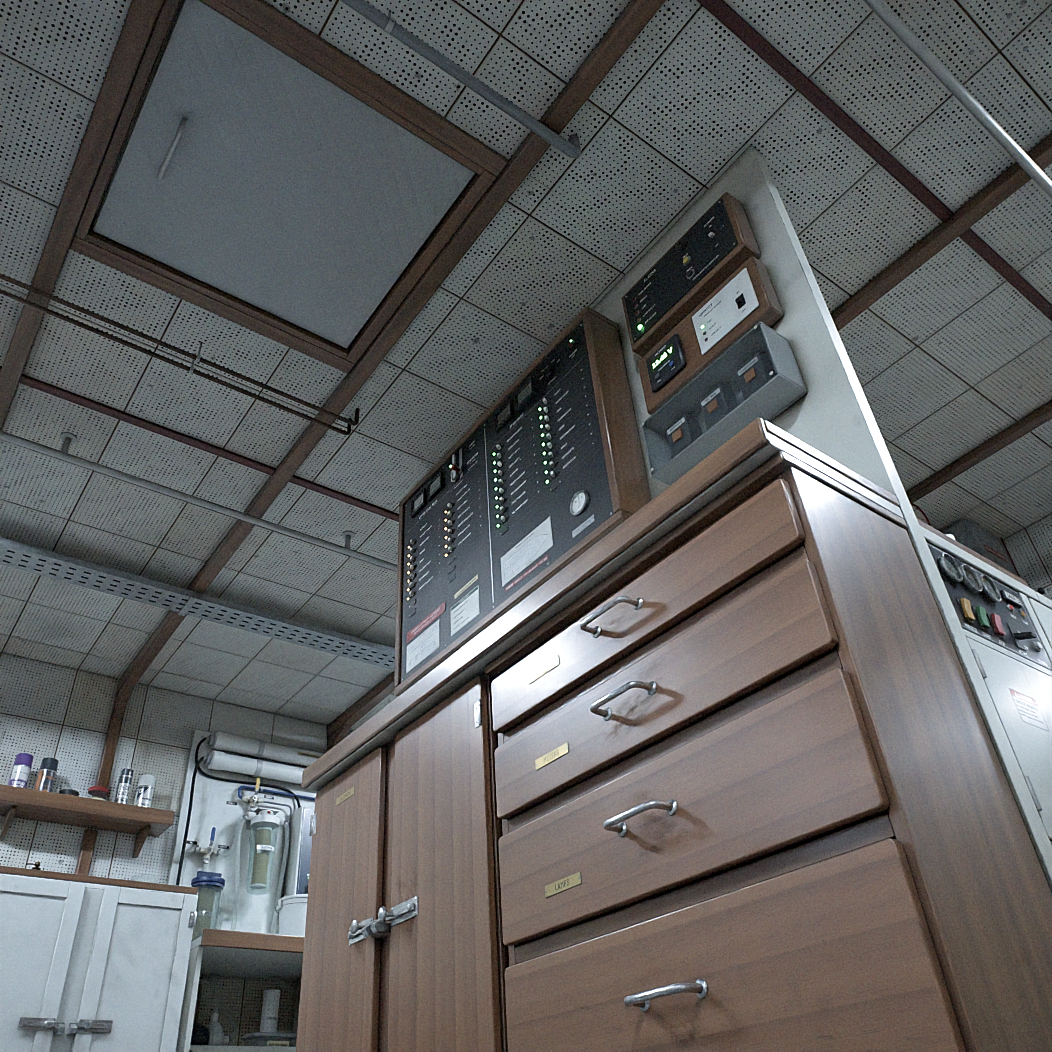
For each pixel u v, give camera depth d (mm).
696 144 2012
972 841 973
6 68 1772
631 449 1954
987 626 1466
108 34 1734
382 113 1893
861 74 1903
